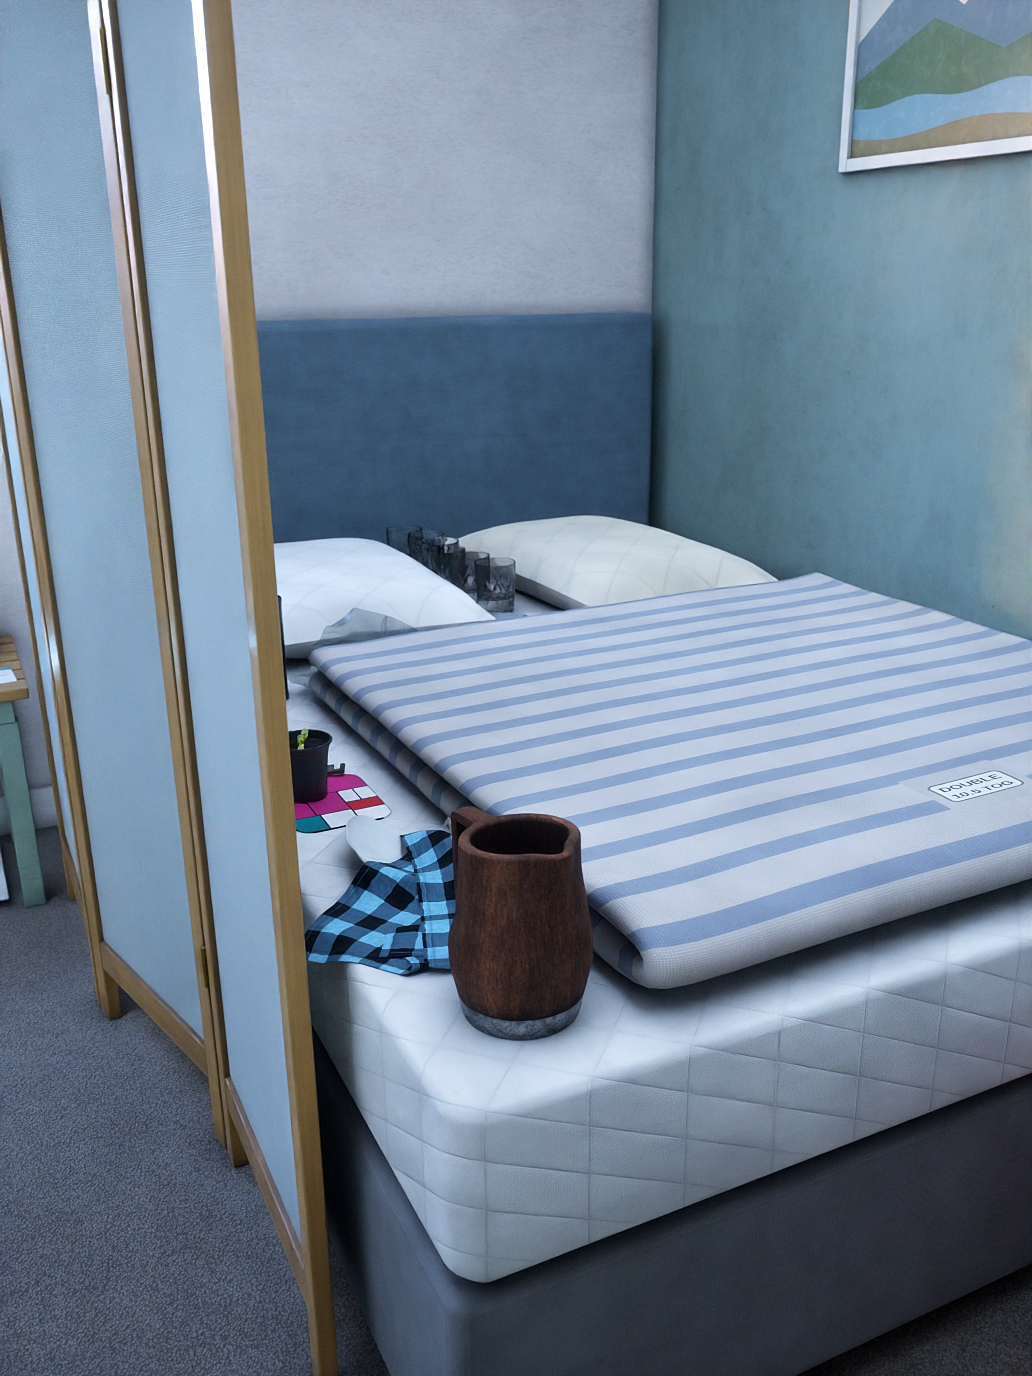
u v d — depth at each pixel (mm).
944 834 1261
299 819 1503
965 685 1691
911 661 1798
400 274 2736
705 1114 1087
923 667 1770
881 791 1349
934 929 1243
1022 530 2102
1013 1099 1317
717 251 2760
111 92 1270
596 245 2925
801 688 1685
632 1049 1055
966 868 1231
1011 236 2030
